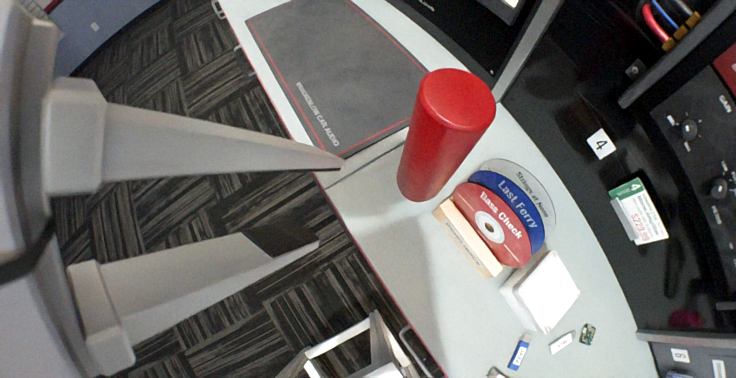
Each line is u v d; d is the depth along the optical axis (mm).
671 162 144
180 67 1623
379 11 484
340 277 1181
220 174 1332
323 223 1257
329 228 1250
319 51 436
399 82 412
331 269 1191
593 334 284
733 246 86
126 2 1647
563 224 344
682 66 95
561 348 278
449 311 310
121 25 1818
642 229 228
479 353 291
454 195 306
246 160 67
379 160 372
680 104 112
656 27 107
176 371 981
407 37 455
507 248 263
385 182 362
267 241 105
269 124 1426
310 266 1194
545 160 378
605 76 207
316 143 375
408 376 826
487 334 299
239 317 1106
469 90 158
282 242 109
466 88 159
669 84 115
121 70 1692
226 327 1086
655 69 121
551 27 236
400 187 291
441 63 434
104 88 1632
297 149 88
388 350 449
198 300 67
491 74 382
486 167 295
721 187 89
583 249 331
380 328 682
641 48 146
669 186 179
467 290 318
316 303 1142
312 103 397
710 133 92
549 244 335
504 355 288
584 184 320
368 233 341
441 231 342
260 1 511
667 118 130
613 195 261
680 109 113
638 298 270
